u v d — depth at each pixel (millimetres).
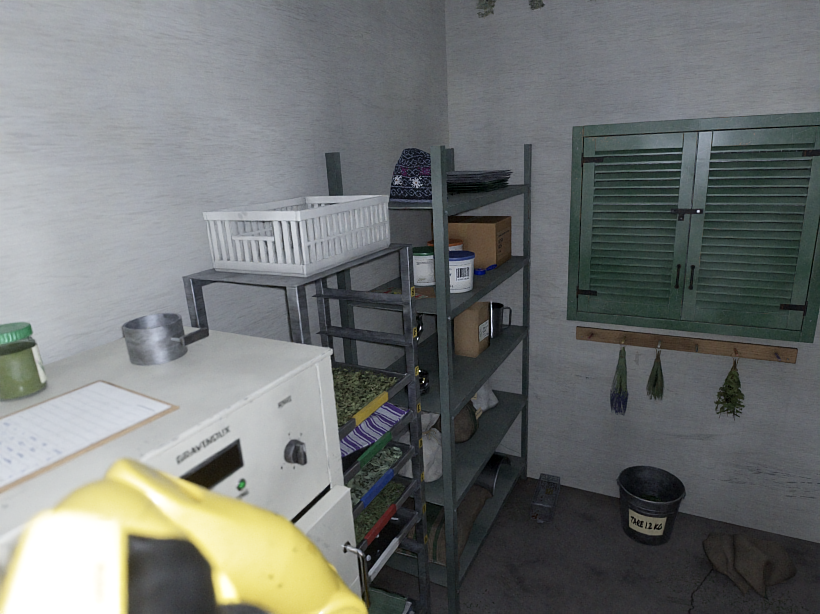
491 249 2243
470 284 1920
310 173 1656
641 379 2448
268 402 846
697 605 2008
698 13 1953
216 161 1323
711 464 2403
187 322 1289
